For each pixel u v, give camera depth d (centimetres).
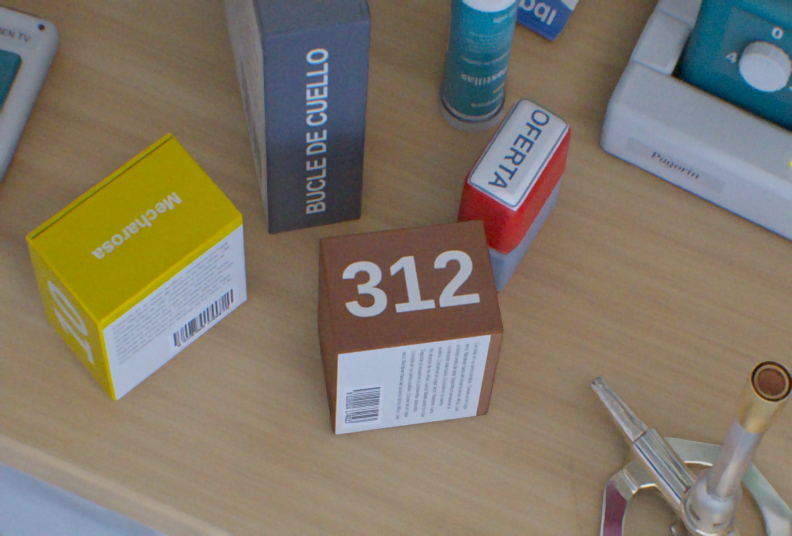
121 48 91.8
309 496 83.2
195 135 90.1
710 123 87.7
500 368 86.3
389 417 83.7
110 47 91.7
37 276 81.8
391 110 91.5
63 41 91.7
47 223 79.4
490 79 87.6
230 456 83.7
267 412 84.6
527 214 82.8
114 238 79.4
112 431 83.7
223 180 89.2
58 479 84.4
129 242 79.4
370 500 83.3
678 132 87.4
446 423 85.1
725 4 83.6
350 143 82.9
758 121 88.0
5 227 87.4
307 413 84.8
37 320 85.6
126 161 89.3
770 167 87.0
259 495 83.0
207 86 91.2
